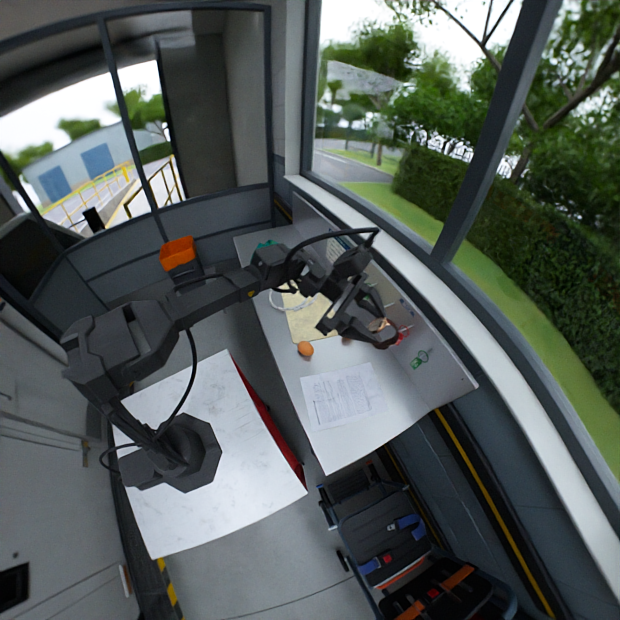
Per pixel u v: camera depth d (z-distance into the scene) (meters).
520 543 0.181
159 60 1.289
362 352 0.655
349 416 0.522
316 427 0.500
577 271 1.475
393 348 0.640
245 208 1.488
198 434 0.420
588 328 1.411
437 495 0.584
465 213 0.387
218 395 0.504
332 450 0.462
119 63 0.949
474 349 0.381
